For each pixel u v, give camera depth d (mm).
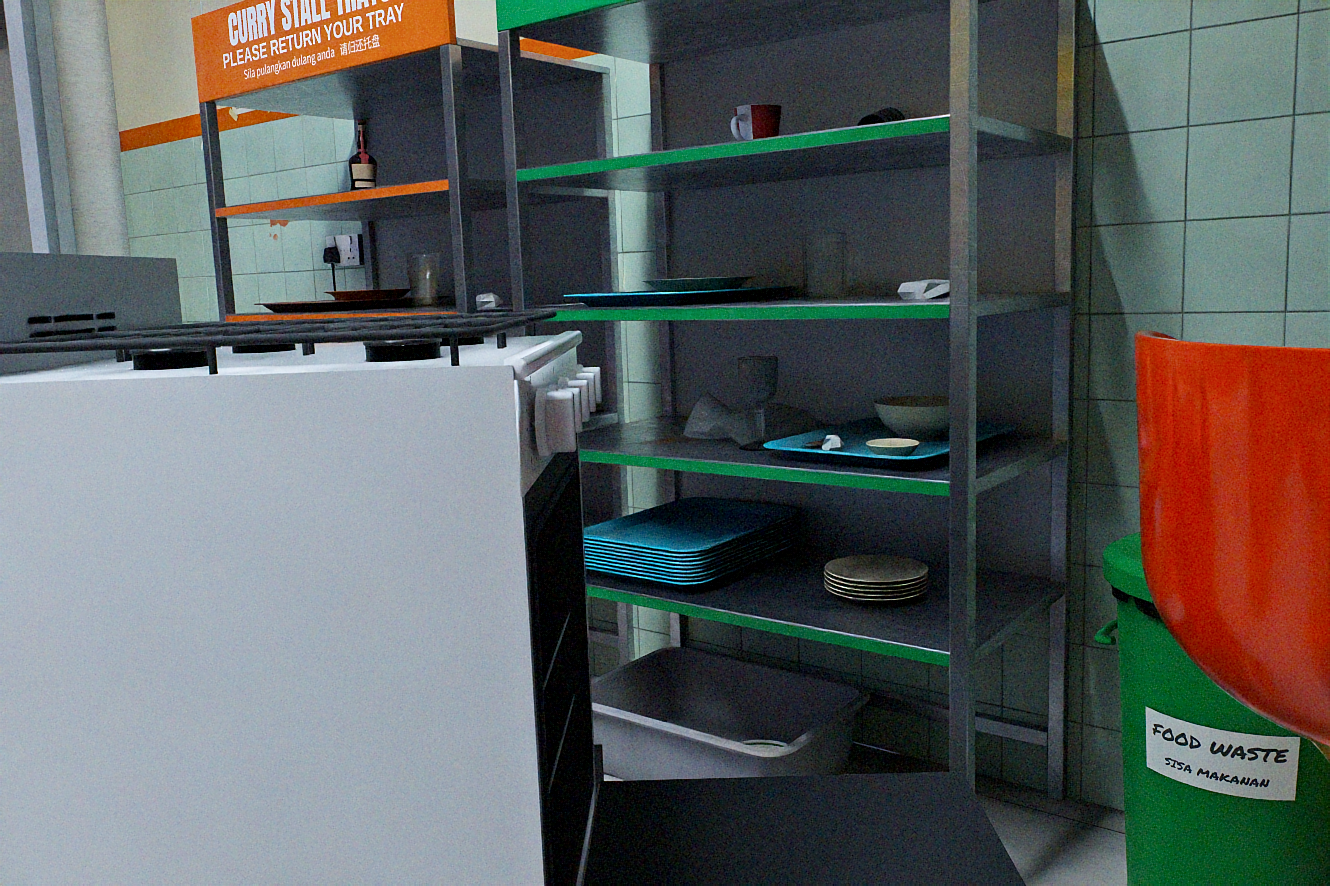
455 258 2152
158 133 3659
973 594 1599
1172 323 1805
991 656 2081
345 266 3131
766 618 1812
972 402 1553
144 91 3678
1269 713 652
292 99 2623
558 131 2560
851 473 1677
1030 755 2059
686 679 2430
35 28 3504
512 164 2023
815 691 2230
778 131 2043
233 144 3392
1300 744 1408
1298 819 1429
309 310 2579
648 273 2462
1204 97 1731
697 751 2012
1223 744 1435
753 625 1828
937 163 1961
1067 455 1917
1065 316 1886
